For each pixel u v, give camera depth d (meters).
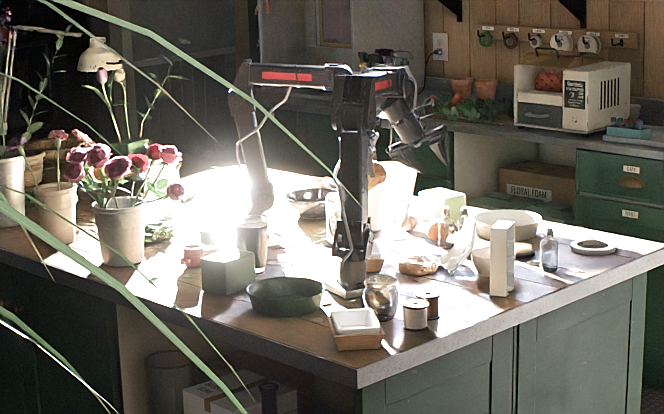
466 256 2.768
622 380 2.959
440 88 5.490
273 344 2.471
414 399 2.477
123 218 3.013
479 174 4.921
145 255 3.142
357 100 2.676
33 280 3.268
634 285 2.913
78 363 3.184
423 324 2.468
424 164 4.913
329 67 3.006
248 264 2.809
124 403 3.075
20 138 3.271
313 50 5.858
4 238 3.404
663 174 4.060
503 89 5.212
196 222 3.432
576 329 2.795
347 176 2.686
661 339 4.200
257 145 3.086
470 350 2.556
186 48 8.047
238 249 2.850
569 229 3.109
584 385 2.856
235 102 3.050
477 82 5.123
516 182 4.907
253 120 3.072
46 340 3.294
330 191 3.456
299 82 3.033
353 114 2.646
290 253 3.070
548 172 4.830
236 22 6.536
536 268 2.812
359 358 2.344
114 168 2.902
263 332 2.524
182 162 4.244
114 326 3.031
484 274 2.775
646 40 4.643
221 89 8.276
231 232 3.303
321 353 2.384
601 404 2.917
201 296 2.783
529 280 2.730
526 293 2.644
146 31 0.554
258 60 6.456
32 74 9.705
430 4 5.464
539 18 5.018
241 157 6.045
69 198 3.266
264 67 3.033
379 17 5.322
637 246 2.923
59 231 3.280
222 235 3.280
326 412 3.143
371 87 2.641
